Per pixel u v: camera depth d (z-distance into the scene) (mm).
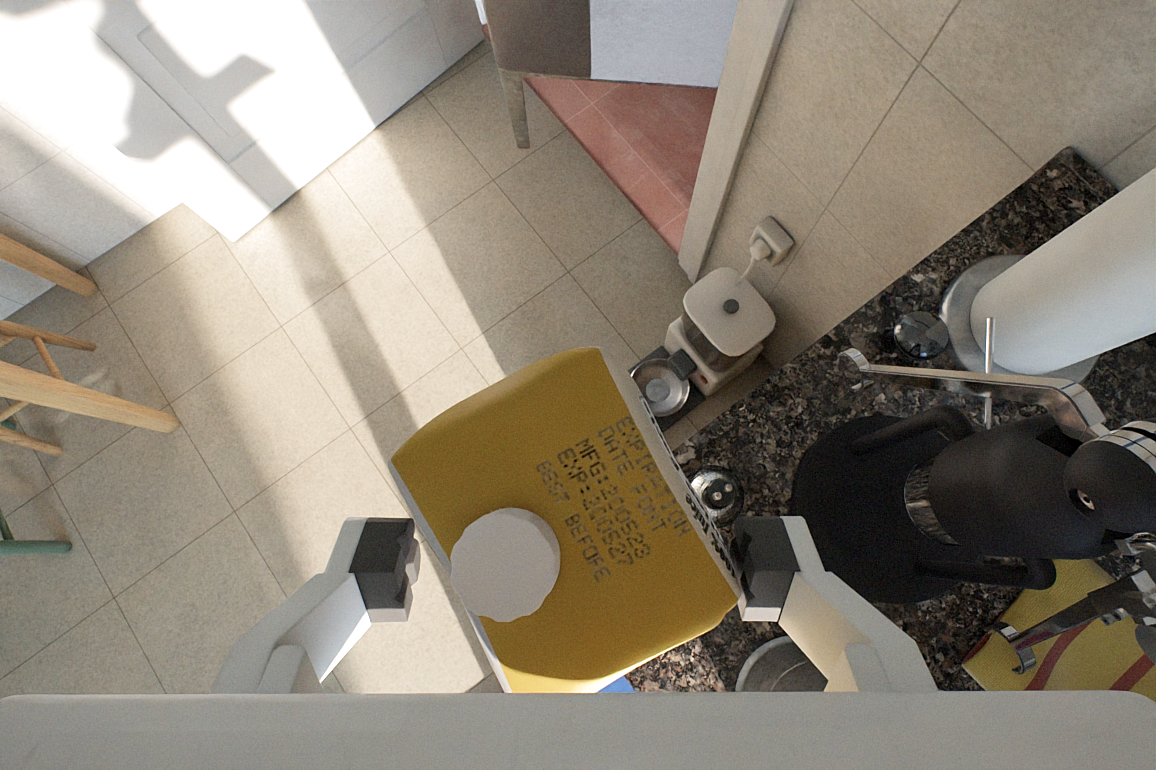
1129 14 492
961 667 545
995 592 556
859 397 599
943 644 549
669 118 1690
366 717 98
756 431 597
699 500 156
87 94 1159
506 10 1231
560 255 1619
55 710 99
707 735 96
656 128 1685
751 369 1531
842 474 570
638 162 1666
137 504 1531
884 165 809
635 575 134
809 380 605
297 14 1332
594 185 1658
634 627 133
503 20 1257
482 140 1703
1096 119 560
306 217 1678
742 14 837
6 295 1605
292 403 1568
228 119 1398
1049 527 327
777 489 585
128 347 1621
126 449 1563
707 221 1294
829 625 127
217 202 1535
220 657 1445
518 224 1644
